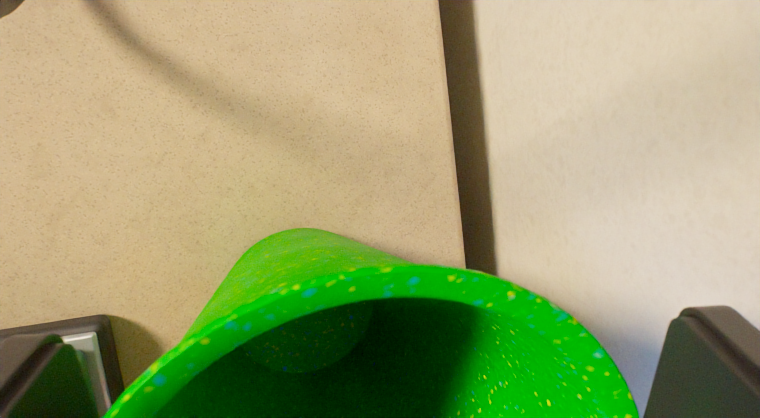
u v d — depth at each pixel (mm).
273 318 58
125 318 155
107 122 144
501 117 179
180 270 156
